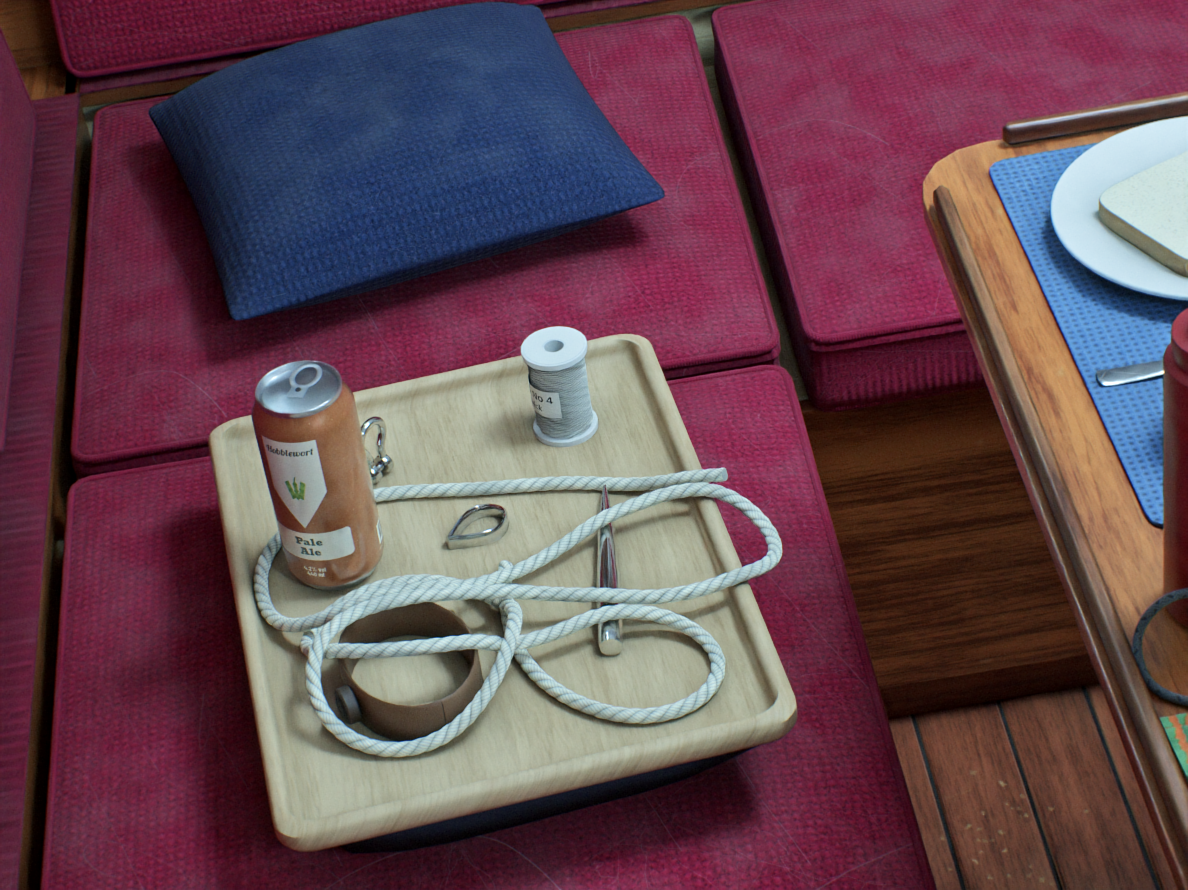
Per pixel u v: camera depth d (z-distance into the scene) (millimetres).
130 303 2218
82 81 2503
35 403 2115
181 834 1729
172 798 1756
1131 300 1562
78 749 1815
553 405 1866
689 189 2253
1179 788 1247
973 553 2243
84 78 2507
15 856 1732
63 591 1950
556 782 1622
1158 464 1446
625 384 1934
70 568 1971
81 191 2432
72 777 1796
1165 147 1661
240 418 1930
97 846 1739
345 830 1607
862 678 1783
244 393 2102
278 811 1618
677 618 1713
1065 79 2292
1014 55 2333
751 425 1997
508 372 1948
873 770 1714
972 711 2361
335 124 2171
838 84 2345
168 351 2151
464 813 1621
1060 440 1477
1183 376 1260
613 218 2218
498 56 2230
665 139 2316
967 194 1672
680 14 2528
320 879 1683
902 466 2179
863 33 2401
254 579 1798
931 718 2361
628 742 1651
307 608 1781
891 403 2140
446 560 1804
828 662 1793
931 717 2362
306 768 1664
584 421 1884
